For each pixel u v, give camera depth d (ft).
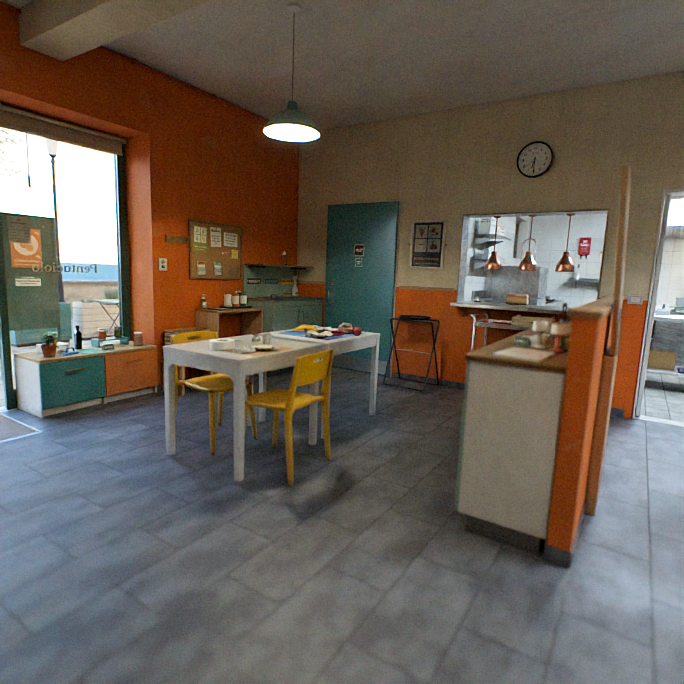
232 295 16.959
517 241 27.178
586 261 26.032
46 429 11.448
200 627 5.347
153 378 14.934
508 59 12.489
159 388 15.395
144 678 4.660
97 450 10.285
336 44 12.030
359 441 11.451
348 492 8.771
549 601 6.004
